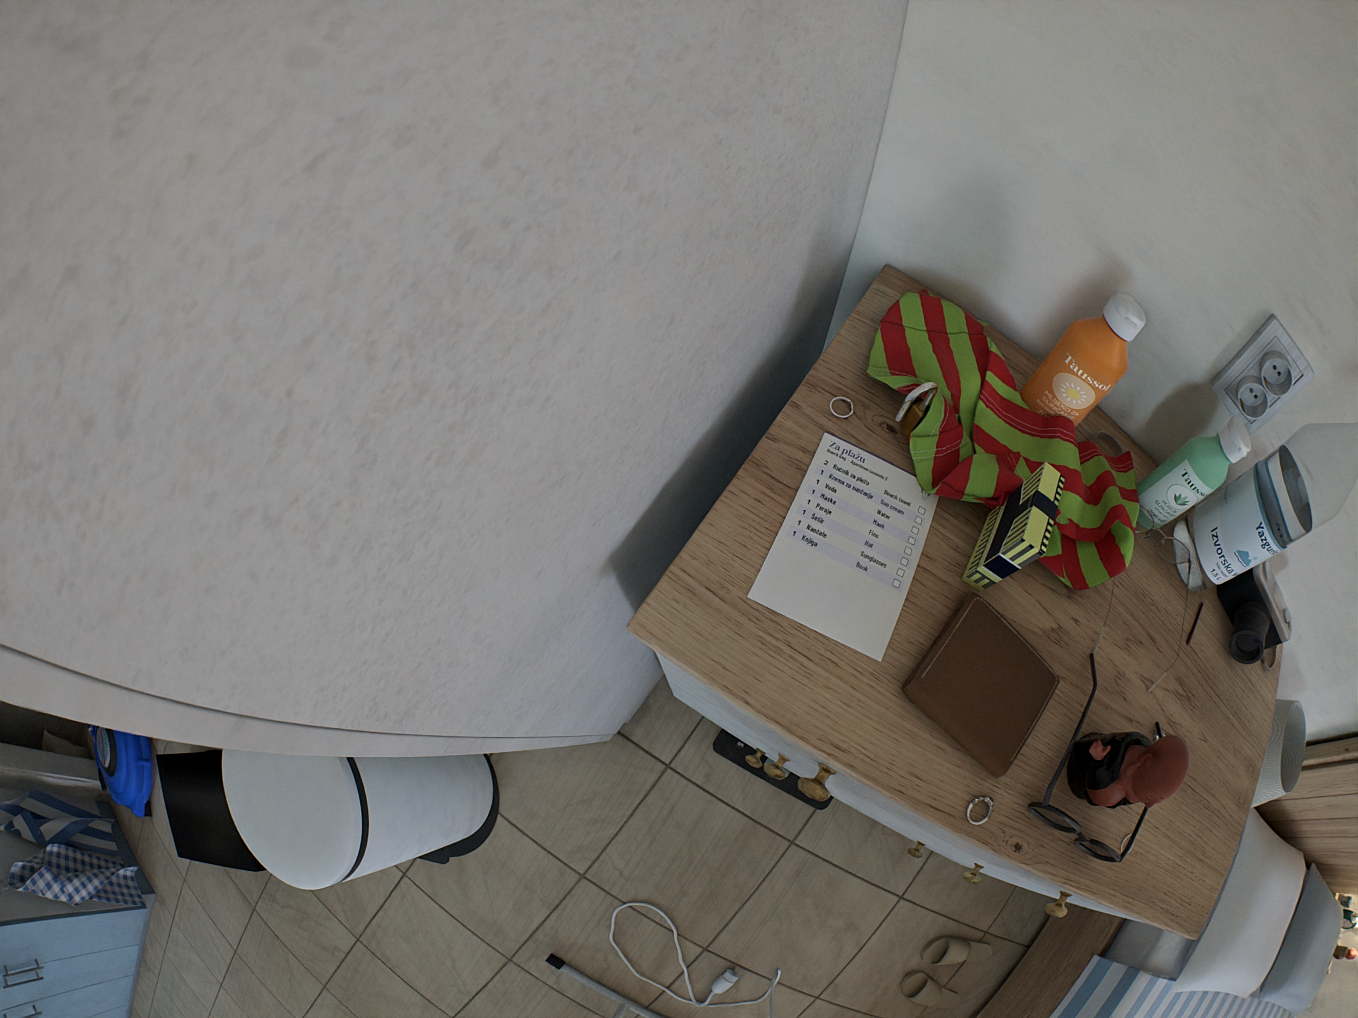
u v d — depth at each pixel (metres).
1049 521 0.286
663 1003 0.879
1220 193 0.146
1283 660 0.334
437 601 0.215
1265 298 0.166
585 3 0.086
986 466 0.363
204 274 0.061
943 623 0.358
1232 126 0.091
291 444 0.109
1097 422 0.420
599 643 0.508
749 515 0.391
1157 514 0.352
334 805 0.530
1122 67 0.135
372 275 0.103
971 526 0.384
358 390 0.121
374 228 0.095
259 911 0.881
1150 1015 0.310
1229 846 0.230
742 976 0.906
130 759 0.883
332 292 0.096
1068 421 0.373
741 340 0.372
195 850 0.783
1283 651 0.330
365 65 0.059
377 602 0.176
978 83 0.248
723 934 0.953
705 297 0.278
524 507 0.241
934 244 0.432
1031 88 0.217
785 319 0.439
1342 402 0.127
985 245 0.391
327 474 0.126
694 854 1.031
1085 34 0.134
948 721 0.318
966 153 0.320
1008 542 0.305
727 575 0.376
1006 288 0.414
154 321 0.054
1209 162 0.135
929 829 0.468
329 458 0.124
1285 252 0.119
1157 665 0.329
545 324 0.178
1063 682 0.335
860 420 0.418
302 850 0.498
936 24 0.218
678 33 0.120
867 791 0.452
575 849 1.037
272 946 0.835
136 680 0.077
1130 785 0.238
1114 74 0.146
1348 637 0.189
